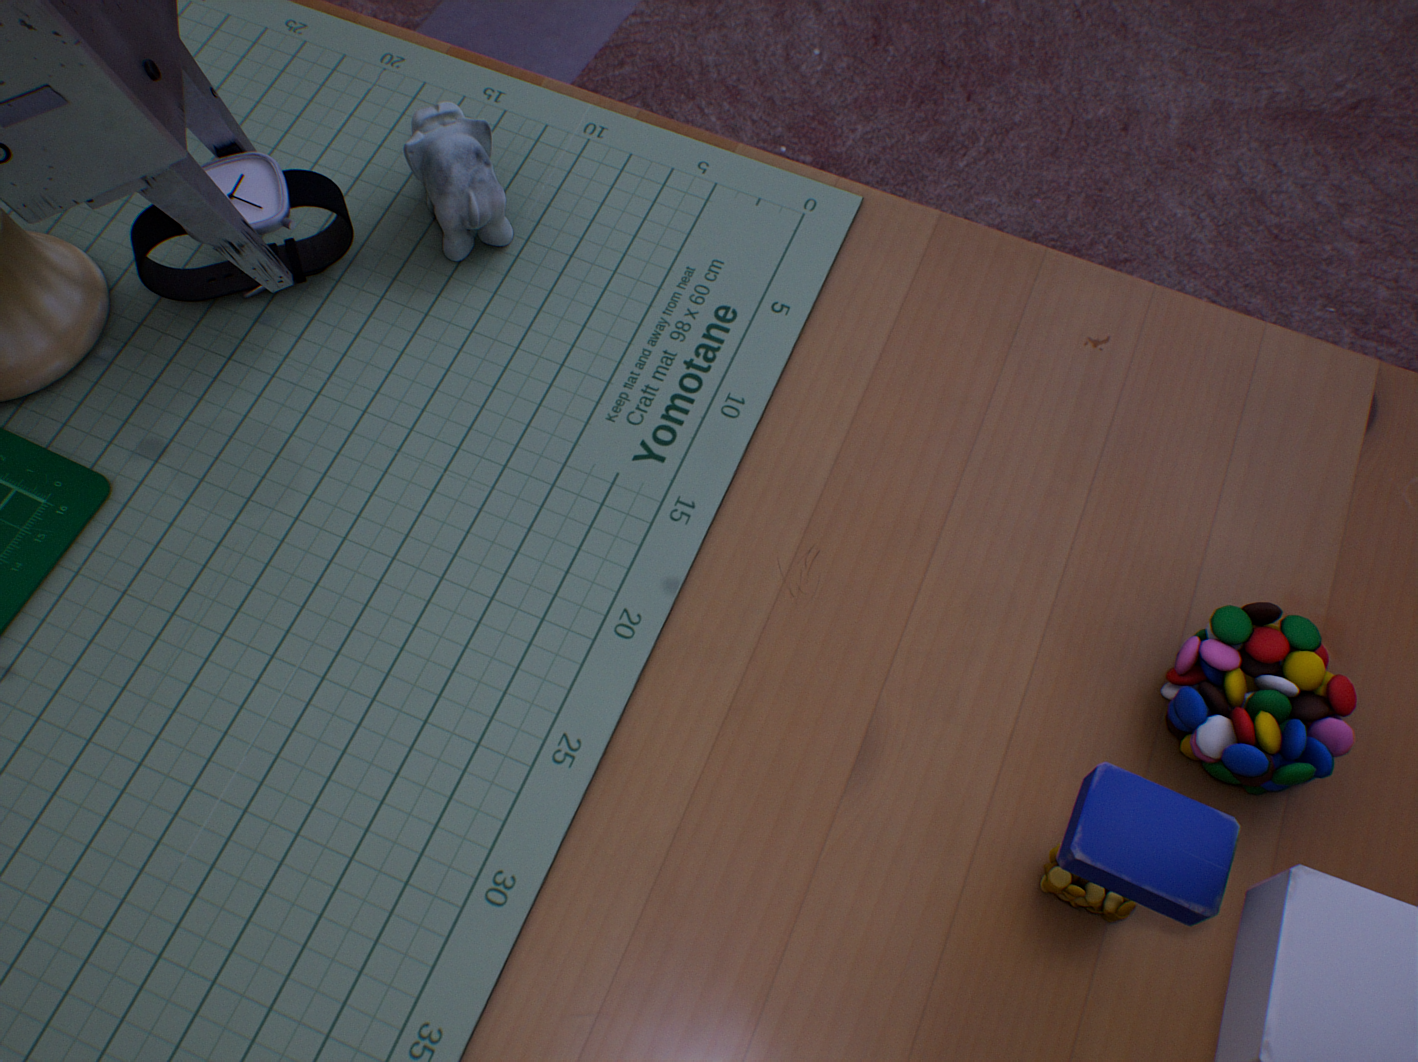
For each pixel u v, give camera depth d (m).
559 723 0.438
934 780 0.437
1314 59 1.643
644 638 0.453
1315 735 0.421
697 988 0.404
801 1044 0.398
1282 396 0.511
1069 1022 0.403
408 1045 0.391
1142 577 0.474
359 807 0.423
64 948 0.400
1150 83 1.615
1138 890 0.354
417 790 0.426
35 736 0.430
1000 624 0.463
